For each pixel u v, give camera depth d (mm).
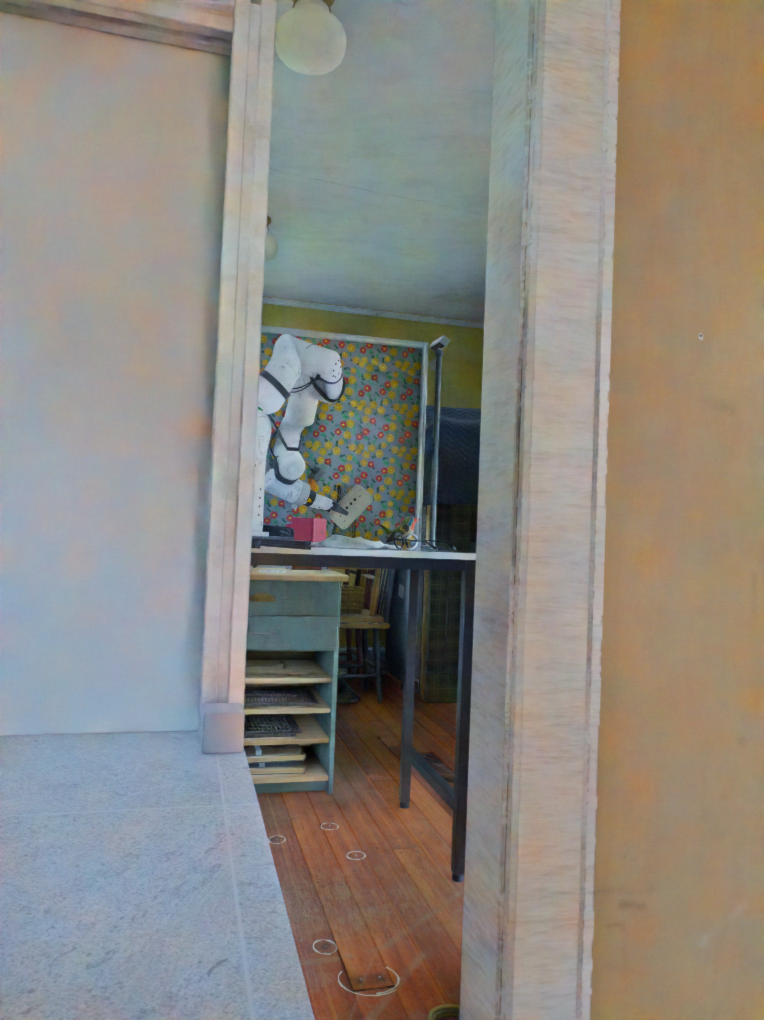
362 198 3493
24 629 702
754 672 1058
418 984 1613
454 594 4347
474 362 5390
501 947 950
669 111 1048
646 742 1012
